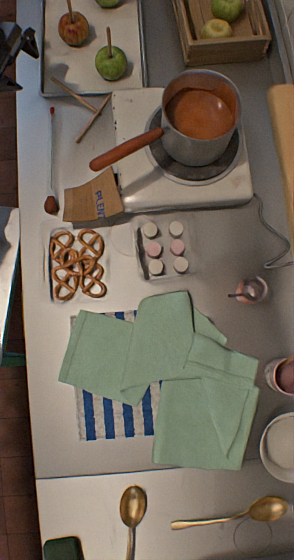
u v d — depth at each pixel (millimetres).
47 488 920
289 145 511
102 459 932
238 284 949
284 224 1014
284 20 1018
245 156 968
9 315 1138
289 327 979
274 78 1059
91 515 913
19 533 1737
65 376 951
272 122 533
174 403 933
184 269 962
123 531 908
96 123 1047
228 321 979
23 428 1804
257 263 1000
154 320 947
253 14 1055
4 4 2113
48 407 947
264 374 948
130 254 1000
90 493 920
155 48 1081
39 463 928
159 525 911
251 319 980
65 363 955
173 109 897
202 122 891
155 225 978
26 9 1098
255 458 938
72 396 951
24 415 1812
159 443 914
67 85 1057
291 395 956
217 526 912
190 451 931
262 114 1057
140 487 923
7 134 2000
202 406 944
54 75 1062
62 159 1033
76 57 1071
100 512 914
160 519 913
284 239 1002
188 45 994
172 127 819
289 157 508
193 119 893
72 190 1014
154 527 910
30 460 1784
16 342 1857
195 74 848
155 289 988
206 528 911
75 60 1069
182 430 931
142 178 956
